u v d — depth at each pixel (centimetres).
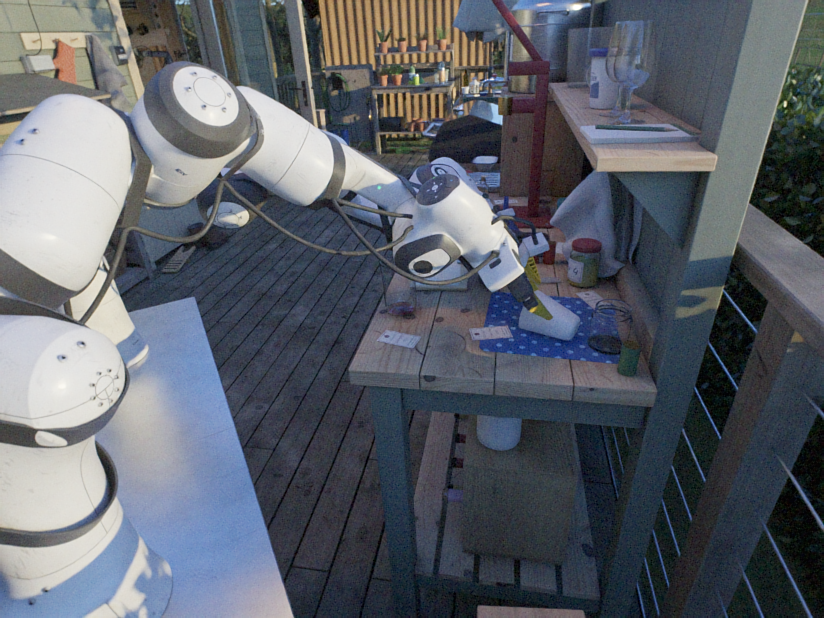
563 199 157.5
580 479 145.0
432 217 74.3
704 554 81.7
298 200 69.4
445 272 122.6
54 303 47.4
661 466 91.2
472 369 88.5
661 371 81.4
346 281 321.0
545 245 83.1
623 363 84.1
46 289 45.4
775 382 63.9
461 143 242.7
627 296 103.7
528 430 119.3
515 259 77.2
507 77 138.6
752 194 171.1
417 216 75.9
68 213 44.7
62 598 47.5
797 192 149.0
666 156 63.6
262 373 236.3
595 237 114.8
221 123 52.1
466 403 93.9
